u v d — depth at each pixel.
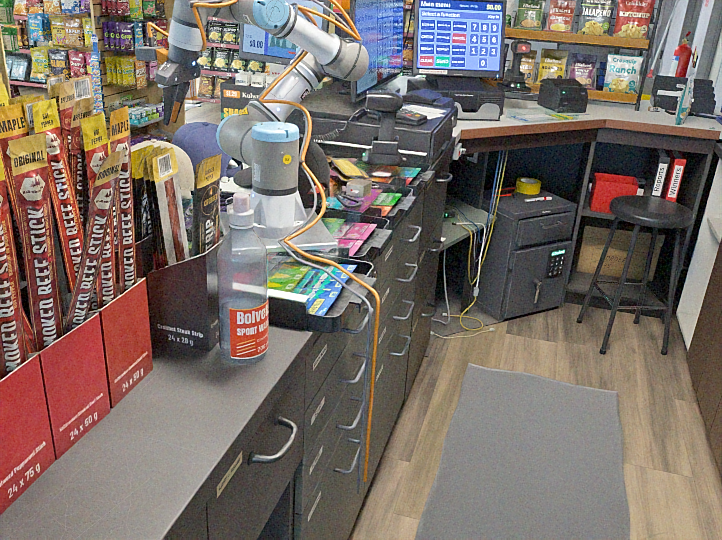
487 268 3.228
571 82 3.084
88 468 0.798
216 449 0.841
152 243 1.012
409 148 2.082
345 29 1.310
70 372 0.803
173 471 0.801
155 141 1.527
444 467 2.242
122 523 0.724
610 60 3.211
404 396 2.403
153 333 1.064
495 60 2.913
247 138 1.316
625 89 3.220
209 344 1.042
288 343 1.083
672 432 2.504
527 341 3.064
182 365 1.008
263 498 1.049
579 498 2.150
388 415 2.124
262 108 1.367
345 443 1.574
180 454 0.829
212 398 0.937
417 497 2.123
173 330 1.050
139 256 1.015
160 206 0.985
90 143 0.772
